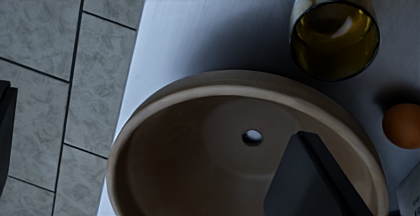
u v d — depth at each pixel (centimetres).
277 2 47.8
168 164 55.5
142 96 57.3
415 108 48.1
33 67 171.1
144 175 52.9
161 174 55.0
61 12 156.5
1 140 10.6
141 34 52.7
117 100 171.9
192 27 51.1
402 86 50.2
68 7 155.0
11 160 199.6
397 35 47.3
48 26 160.4
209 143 58.0
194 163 58.0
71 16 156.6
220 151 58.4
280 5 47.9
